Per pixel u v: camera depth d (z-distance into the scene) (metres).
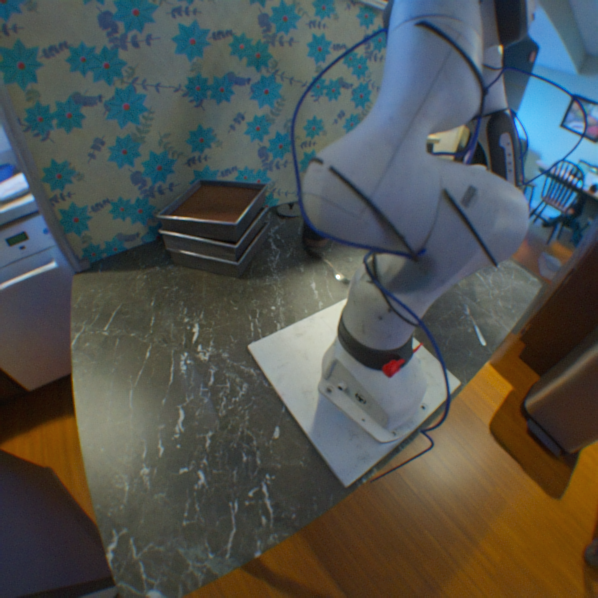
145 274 0.671
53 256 0.715
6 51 0.283
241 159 0.792
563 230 3.015
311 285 0.677
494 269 0.800
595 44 1.623
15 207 0.544
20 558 0.306
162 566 0.252
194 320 0.573
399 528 0.790
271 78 0.663
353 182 0.225
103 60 0.412
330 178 0.230
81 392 0.419
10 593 0.223
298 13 0.557
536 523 0.735
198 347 0.524
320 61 0.695
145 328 0.545
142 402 0.427
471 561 0.674
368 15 0.644
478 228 0.222
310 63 0.685
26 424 0.892
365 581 0.658
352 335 0.381
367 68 0.789
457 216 0.221
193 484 0.342
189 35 0.476
